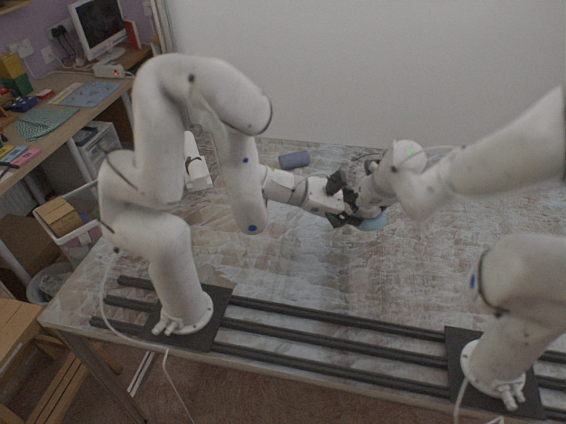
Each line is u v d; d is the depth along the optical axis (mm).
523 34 1105
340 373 810
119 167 671
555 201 1223
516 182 470
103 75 2230
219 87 598
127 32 2565
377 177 776
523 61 1153
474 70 1202
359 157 1424
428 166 1379
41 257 1862
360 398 1572
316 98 1387
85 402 1586
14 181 1549
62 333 1013
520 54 1142
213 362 885
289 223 1179
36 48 2284
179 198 700
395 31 1176
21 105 1928
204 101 597
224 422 1517
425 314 932
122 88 2137
